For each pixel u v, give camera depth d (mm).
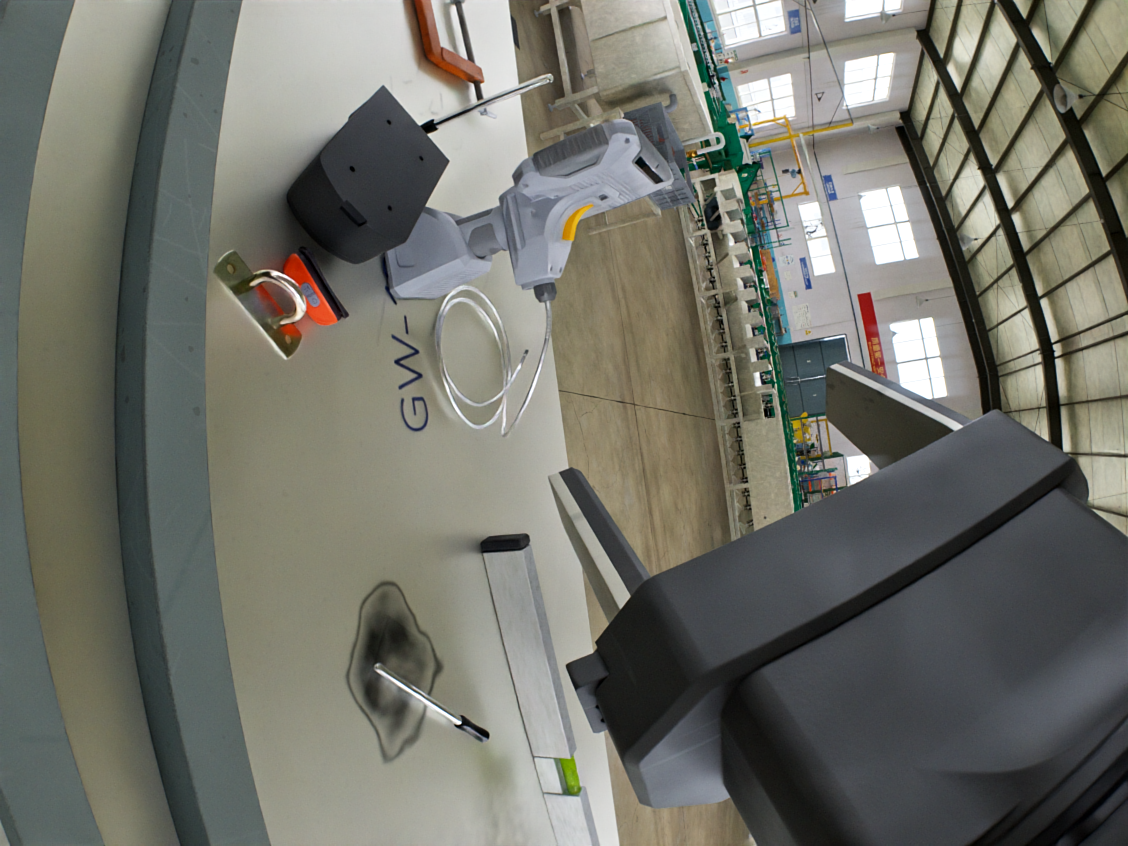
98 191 272
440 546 551
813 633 85
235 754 268
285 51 425
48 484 235
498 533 654
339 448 448
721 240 7157
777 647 84
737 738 82
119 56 277
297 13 438
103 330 275
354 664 419
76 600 238
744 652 84
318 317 421
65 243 252
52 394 242
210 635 275
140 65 294
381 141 449
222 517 338
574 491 149
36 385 234
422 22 631
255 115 393
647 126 3129
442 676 516
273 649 353
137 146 295
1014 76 11549
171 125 283
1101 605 71
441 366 586
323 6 472
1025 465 98
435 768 477
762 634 86
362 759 402
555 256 507
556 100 3479
